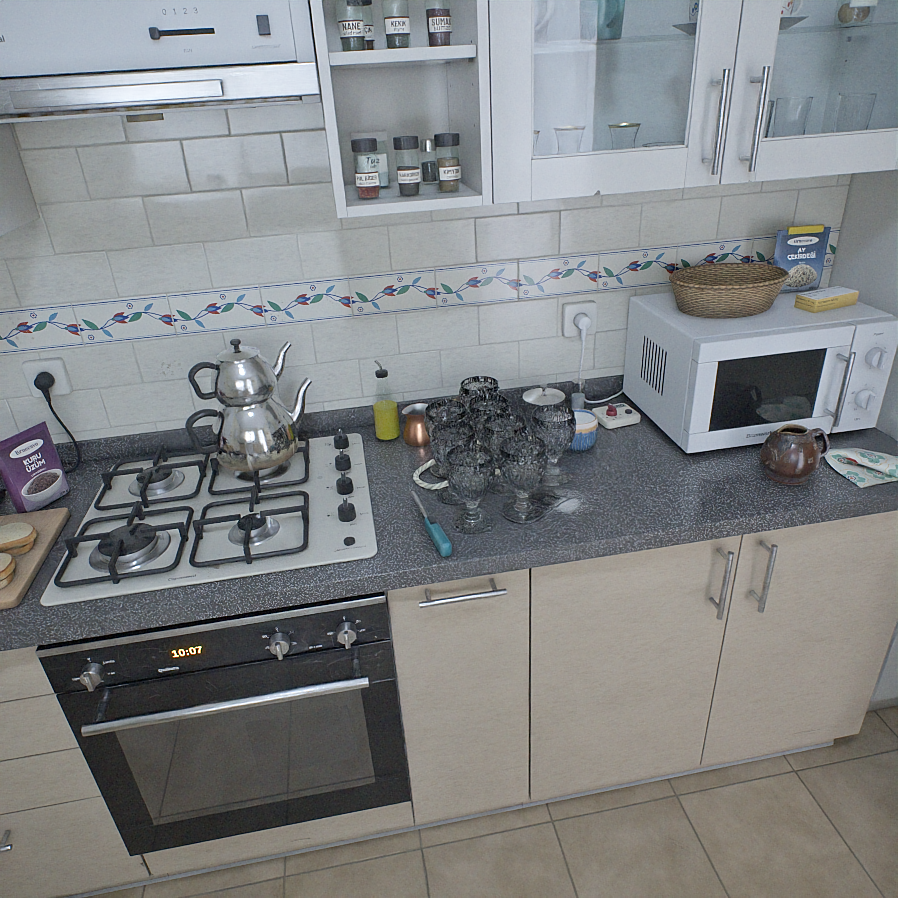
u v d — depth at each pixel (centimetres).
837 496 133.1
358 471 150.8
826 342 141.2
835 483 137.2
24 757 130.1
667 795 175.5
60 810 137.9
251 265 151.4
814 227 156.8
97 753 127.1
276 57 107.3
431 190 130.5
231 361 137.3
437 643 134.9
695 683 154.1
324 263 154.0
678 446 154.2
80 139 134.8
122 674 119.6
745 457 148.3
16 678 121.2
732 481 140.0
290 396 167.2
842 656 158.8
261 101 116.5
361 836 168.8
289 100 114.0
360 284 157.5
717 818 169.4
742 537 136.2
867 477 137.6
